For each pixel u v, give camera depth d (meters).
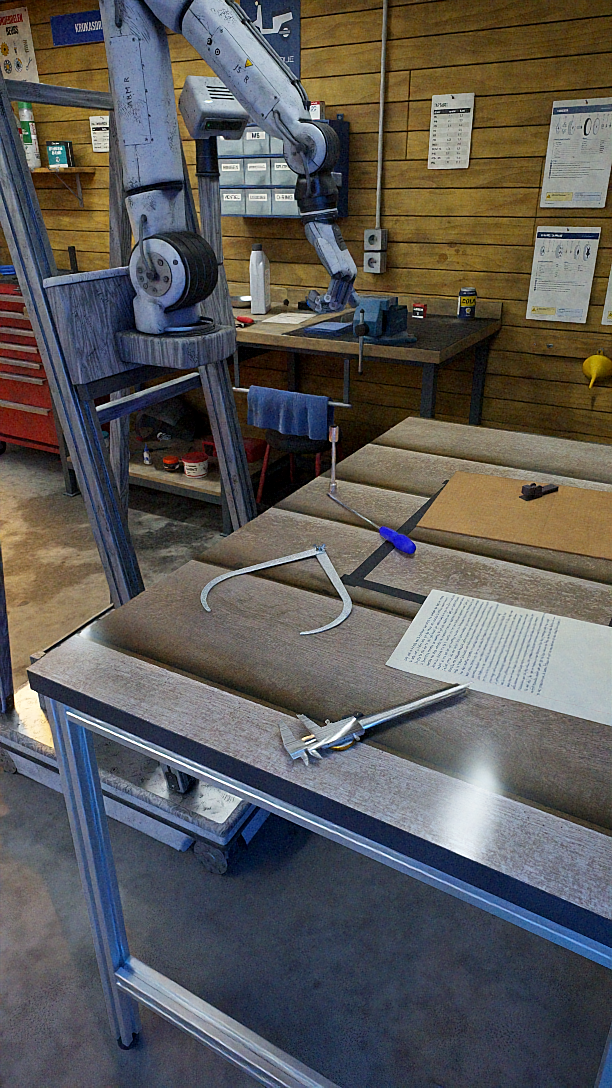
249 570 1.163
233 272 3.329
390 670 0.929
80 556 2.974
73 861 1.643
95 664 0.947
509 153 2.581
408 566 1.178
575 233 2.567
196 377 1.642
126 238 1.621
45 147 3.591
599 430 2.790
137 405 1.488
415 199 2.801
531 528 1.293
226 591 1.112
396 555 1.213
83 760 1.018
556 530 1.284
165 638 0.999
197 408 3.747
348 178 2.899
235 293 3.340
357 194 2.906
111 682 0.913
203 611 1.061
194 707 0.868
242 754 0.796
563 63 2.403
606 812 0.720
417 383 3.088
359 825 0.732
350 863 1.630
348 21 2.681
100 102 1.375
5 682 1.797
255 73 1.074
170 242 1.201
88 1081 1.247
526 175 2.580
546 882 0.650
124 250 1.629
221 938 1.473
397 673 0.924
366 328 2.287
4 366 3.632
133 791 1.600
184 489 3.151
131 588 1.413
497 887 0.669
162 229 1.217
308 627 1.020
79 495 3.552
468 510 1.365
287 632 1.010
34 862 1.642
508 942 1.461
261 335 2.606
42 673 0.931
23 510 3.395
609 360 2.634
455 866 0.686
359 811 0.725
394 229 2.886
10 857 1.655
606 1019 1.330
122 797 1.630
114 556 1.385
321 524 1.325
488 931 1.483
